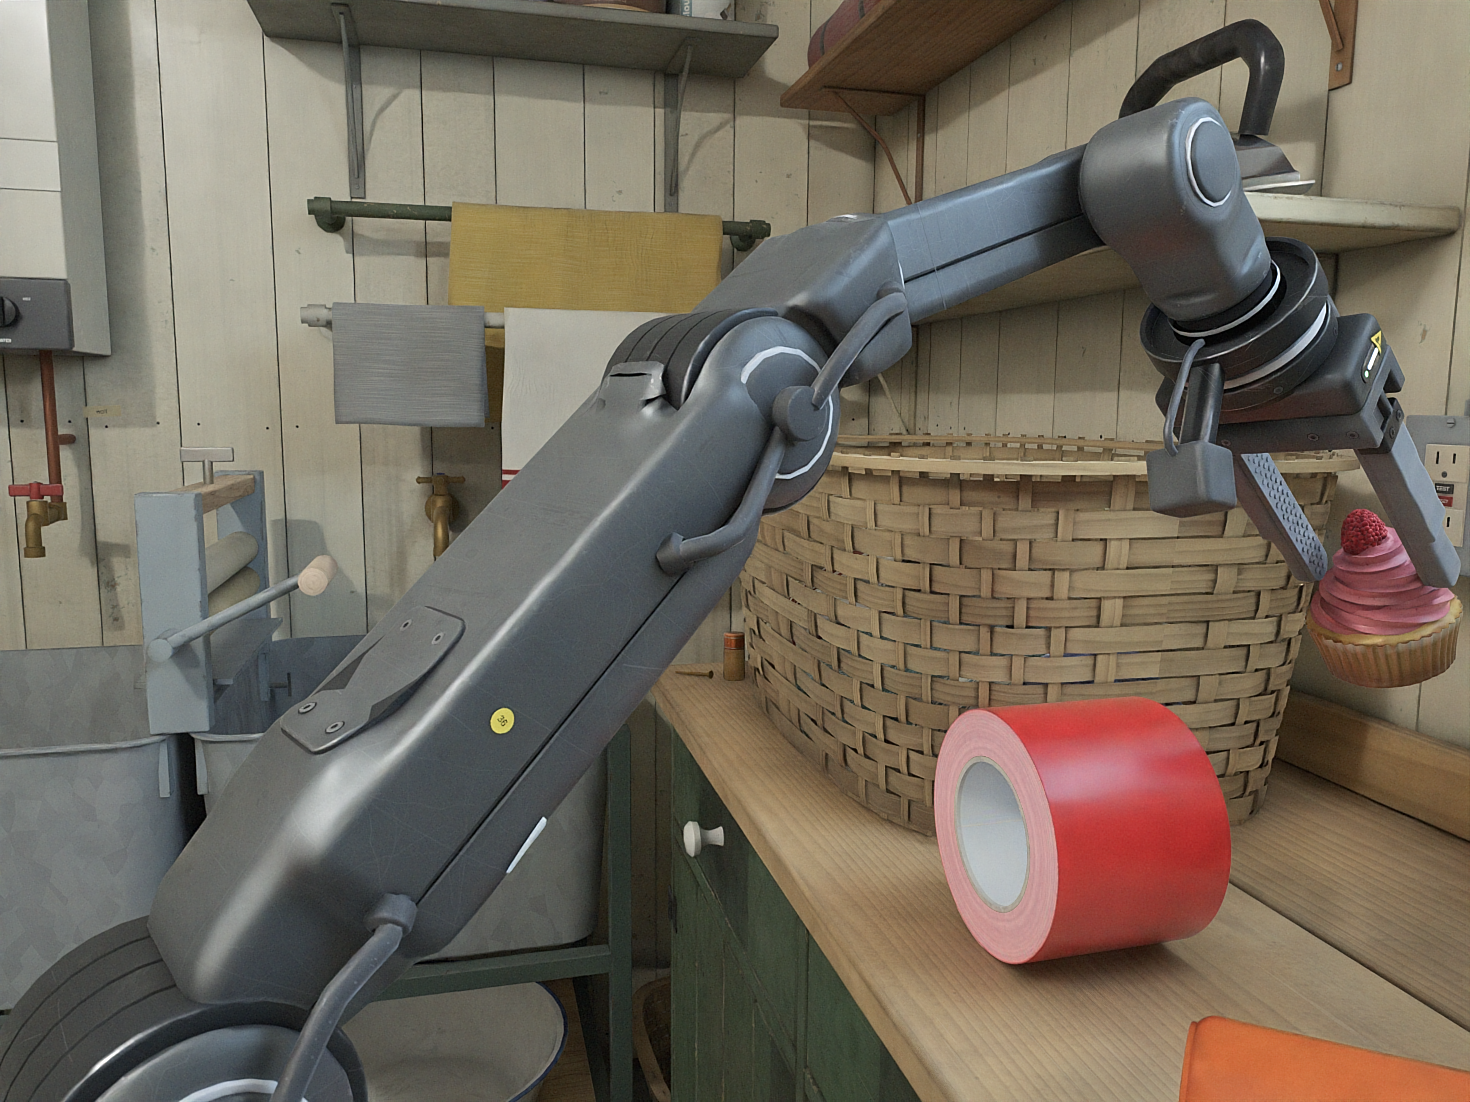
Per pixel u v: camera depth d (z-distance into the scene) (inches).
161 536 44.06
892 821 30.32
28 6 52.31
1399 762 31.11
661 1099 58.80
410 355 56.60
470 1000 62.37
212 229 61.71
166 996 9.12
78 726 61.14
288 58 61.56
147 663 44.55
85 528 62.05
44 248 53.78
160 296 61.48
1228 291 15.77
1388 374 16.90
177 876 10.17
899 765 29.58
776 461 11.72
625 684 10.99
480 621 10.52
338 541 65.63
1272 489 19.70
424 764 9.70
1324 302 15.93
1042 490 26.07
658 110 67.11
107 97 59.57
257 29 60.98
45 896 44.53
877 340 12.96
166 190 61.05
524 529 11.48
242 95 61.22
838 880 26.52
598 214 63.02
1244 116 31.82
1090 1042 19.83
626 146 66.90
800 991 29.94
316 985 9.54
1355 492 33.52
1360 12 32.88
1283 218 28.32
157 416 62.24
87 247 57.32
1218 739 29.00
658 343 12.35
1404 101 31.44
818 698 33.23
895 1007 20.94
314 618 65.85
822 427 11.97
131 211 60.57
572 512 11.14
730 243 69.31
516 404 58.40
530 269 62.31
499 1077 59.78
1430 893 26.07
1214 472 15.34
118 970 9.62
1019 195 15.11
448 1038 62.05
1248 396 16.56
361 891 9.46
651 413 11.72
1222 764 29.32
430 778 9.74
